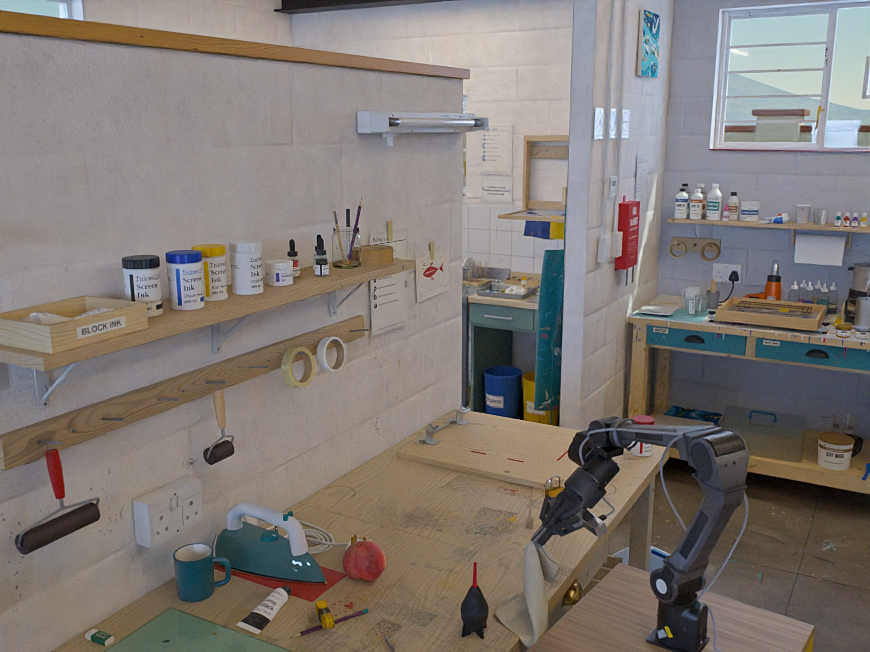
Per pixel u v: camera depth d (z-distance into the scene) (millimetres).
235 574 1851
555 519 1650
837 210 4324
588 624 1627
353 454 2436
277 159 1998
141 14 4660
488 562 1908
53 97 1469
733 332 4060
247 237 1944
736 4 4367
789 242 4474
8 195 1419
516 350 5411
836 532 3913
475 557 1931
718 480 1394
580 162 3659
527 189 5097
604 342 4095
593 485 1648
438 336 2804
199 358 1850
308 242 2140
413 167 2547
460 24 5147
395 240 2495
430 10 5228
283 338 2095
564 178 5017
